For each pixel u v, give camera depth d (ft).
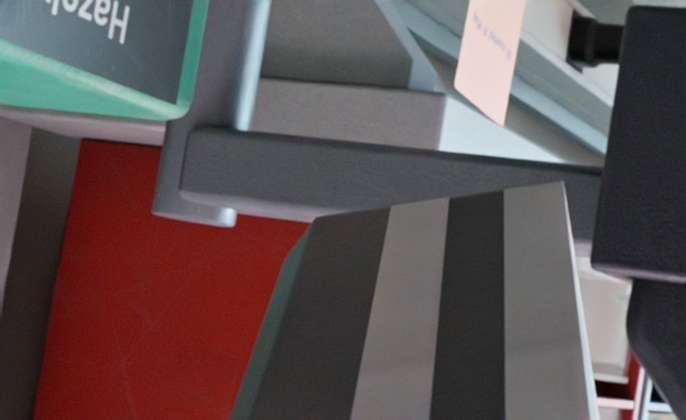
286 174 1.285
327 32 1.715
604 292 2.692
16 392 2.267
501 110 1.781
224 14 1.337
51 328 1.973
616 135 1.078
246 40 1.343
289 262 0.262
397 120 1.654
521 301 0.218
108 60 0.763
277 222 1.863
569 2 2.915
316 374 0.208
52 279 2.314
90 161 1.980
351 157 1.263
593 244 1.077
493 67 1.742
